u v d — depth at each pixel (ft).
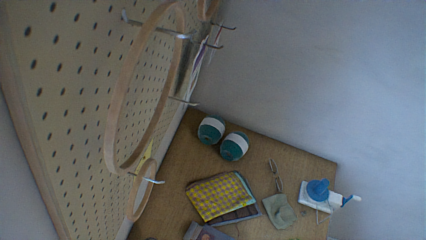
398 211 5.311
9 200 0.921
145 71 1.627
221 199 4.070
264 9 3.482
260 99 4.412
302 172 4.650
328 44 3.562
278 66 3.961
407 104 3.795
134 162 1.391
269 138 4.854
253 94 4.383
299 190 4.481
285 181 4.514
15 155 0.881
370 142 4.401
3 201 0.887
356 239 6.298
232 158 4.363
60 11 0.706
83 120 1.092
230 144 4.317
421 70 3.425
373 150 4.489
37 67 0.705
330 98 4.077
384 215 5.494
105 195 1.746
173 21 1.775
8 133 0.810
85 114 1.090
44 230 1.268
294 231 4.137
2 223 0.915
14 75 0.659
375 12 3.142
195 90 4.617
